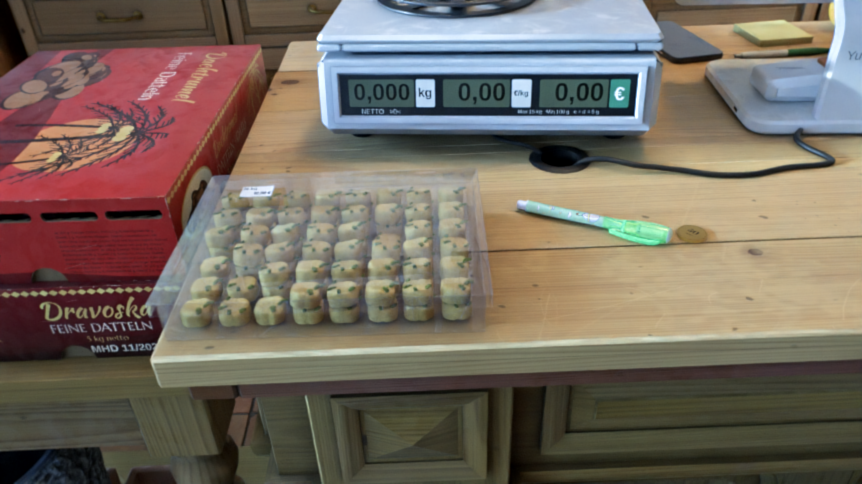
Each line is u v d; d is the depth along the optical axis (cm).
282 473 65.9
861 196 62.7
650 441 63.8
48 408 73.7
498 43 65.8
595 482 81.1
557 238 58.7
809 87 74.2
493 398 57.4
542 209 61.0
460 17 69.8
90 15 171.4
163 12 171.4
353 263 51.9
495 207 63.1
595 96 66.5
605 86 66.0
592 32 65.0
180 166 63.6
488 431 59.6
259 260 53.7
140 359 68.5
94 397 68.0
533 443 64.4
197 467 80.1
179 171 62.8
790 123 72.2
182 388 67.6
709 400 60.7
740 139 72.8
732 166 68.1
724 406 61.2
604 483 81.1
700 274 54.0
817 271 53.8
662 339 48.3
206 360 48.1
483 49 66.0
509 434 59.9
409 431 58.3
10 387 66.9
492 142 74.0
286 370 48.9
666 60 92.6
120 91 79.7
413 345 48.3
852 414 63.0
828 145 71.1
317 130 77.9
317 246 53.7
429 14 70.4
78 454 93.0
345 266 51.4
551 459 65.7
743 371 51.8
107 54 90.3
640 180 66.3
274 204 60.0
